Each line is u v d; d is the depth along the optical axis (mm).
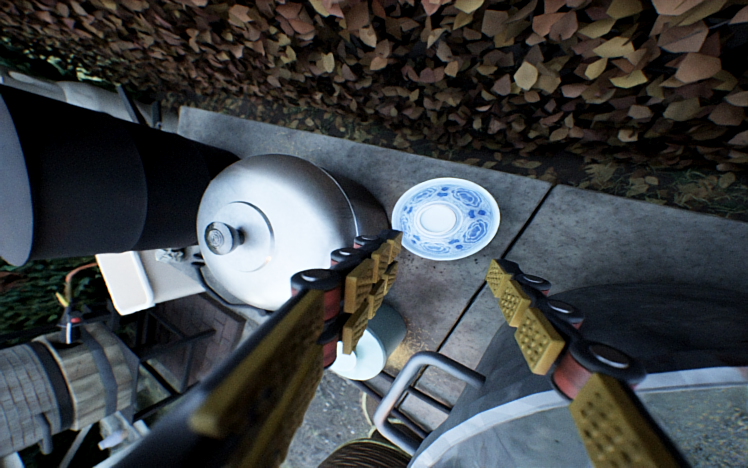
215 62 639
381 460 483
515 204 279
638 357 88
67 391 1045
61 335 1098
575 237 259
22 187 230
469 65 488
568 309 83
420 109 553
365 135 906
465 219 229
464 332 326
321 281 67
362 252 95
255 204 255
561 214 262
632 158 513
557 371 69
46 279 1495
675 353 83
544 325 74
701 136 349
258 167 256
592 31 232
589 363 59
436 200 238
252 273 274
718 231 214
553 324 77
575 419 59
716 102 532
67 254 310
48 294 1527
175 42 565
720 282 218
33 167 235
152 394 2135
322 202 235
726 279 216
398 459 490
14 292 1398
